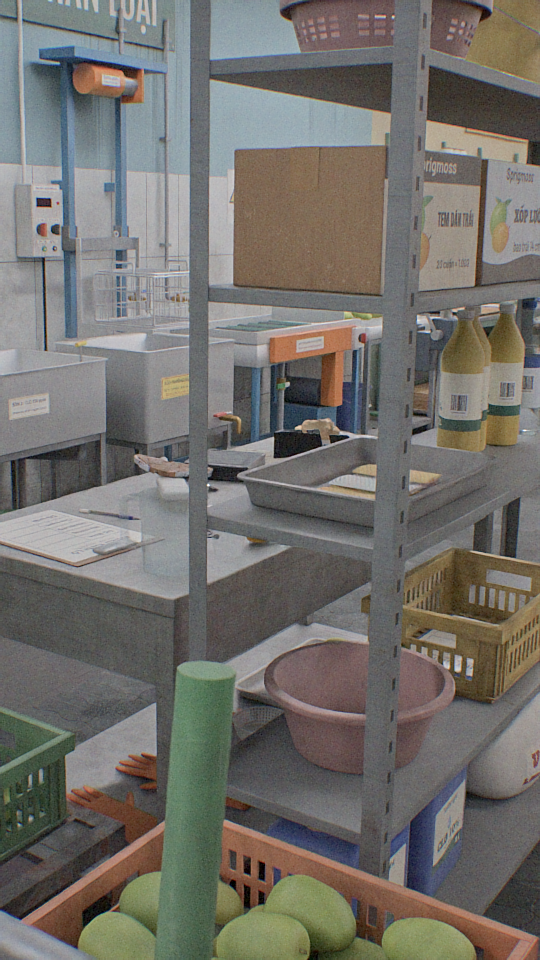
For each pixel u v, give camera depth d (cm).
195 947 49.7
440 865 209.5
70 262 469.4
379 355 735.6
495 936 128.4
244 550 202.0
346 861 177.8
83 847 173.0
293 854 143.4
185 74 531.4
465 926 130.5
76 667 344.1
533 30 189.6
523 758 243.1
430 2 137.1
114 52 488.0
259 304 156.7
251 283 162.0
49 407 402.9
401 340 144.8
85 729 303.9
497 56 192.4
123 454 533.4
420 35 136.1
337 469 198.2
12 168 447.8
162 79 517.8
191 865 49.1
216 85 553.1
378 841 162.0
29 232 450.1
